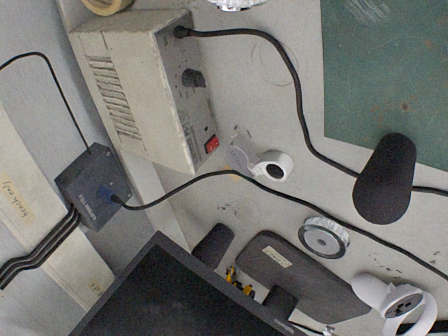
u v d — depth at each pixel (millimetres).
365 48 271
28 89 416
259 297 775
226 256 716
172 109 368
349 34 271
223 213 600
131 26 331
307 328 747
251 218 560
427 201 337
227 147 429
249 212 551
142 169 604
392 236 404
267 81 361
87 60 396
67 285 523
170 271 520
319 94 335
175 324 480
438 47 230
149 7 376
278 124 393
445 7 207
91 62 394
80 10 407
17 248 459
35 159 457
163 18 329
